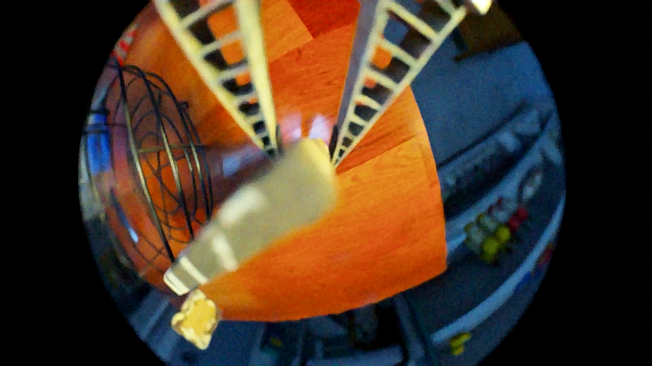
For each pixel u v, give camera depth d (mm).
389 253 168
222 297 221
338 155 83
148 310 473
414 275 183
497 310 223
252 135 59
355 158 135
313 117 126
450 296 457
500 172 815
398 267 176
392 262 173
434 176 138
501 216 385
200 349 491
